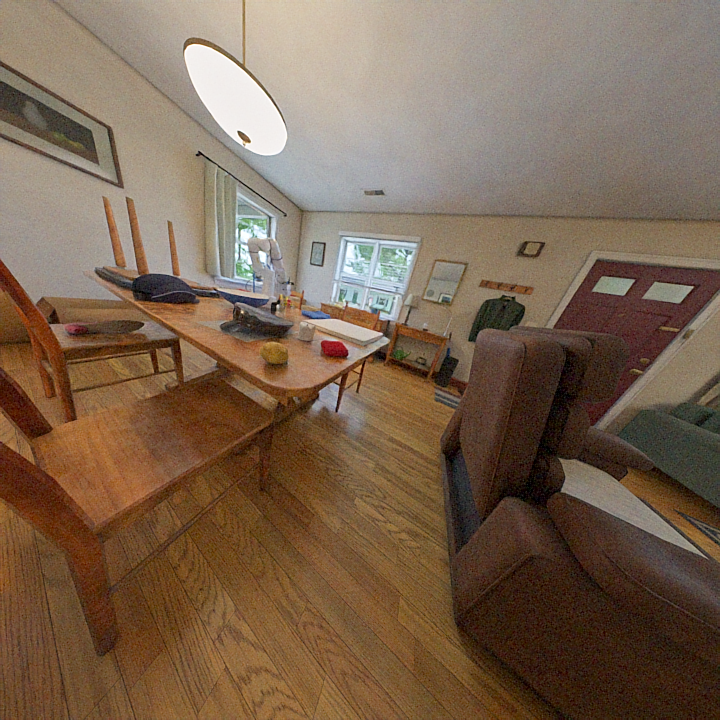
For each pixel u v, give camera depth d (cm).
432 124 120.0
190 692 36.6
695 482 128.7
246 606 47.5
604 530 34.5
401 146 141.8
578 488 61.7
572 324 186.9
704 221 140.1
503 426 49.0
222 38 102.3
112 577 46.9
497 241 199.8
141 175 151.8
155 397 58.4
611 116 94.2
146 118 144.8
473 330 221.7
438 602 56.3
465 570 51.3
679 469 137.5
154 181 158.9
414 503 83.8
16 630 38.2
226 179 193.7
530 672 40.5
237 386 135.8
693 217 139.9
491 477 53.2
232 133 85.1
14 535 49.4
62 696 33.8
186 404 58.7
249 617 46.1
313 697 38.9
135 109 139.2
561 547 36.8
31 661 35.9
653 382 169.1
